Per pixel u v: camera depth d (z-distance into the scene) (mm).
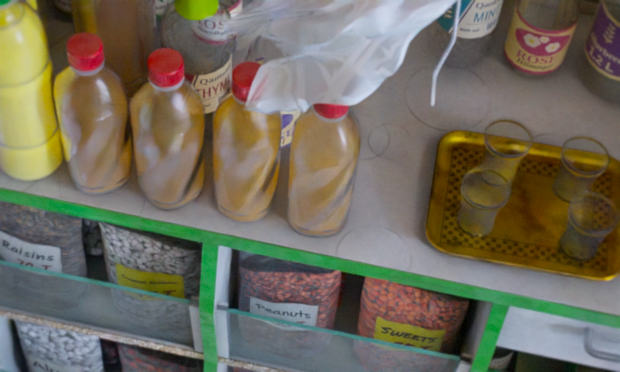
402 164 1490
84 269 1728
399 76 1560
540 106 1548
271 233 1429
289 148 1493
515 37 1525
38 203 1450
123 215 1433
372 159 1492
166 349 1766
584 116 1543
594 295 1410
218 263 1529
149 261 1642
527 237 1441
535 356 2310
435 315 1617
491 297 1417
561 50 1526
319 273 1677
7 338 1968
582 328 1500
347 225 1441
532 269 1412
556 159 1501
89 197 1442
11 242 1667
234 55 1564
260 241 1423
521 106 1546
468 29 1509
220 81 1408
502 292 1405
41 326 1908
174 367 1922
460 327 1800
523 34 1508
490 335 1514
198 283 1703
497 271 1419
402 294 1594
